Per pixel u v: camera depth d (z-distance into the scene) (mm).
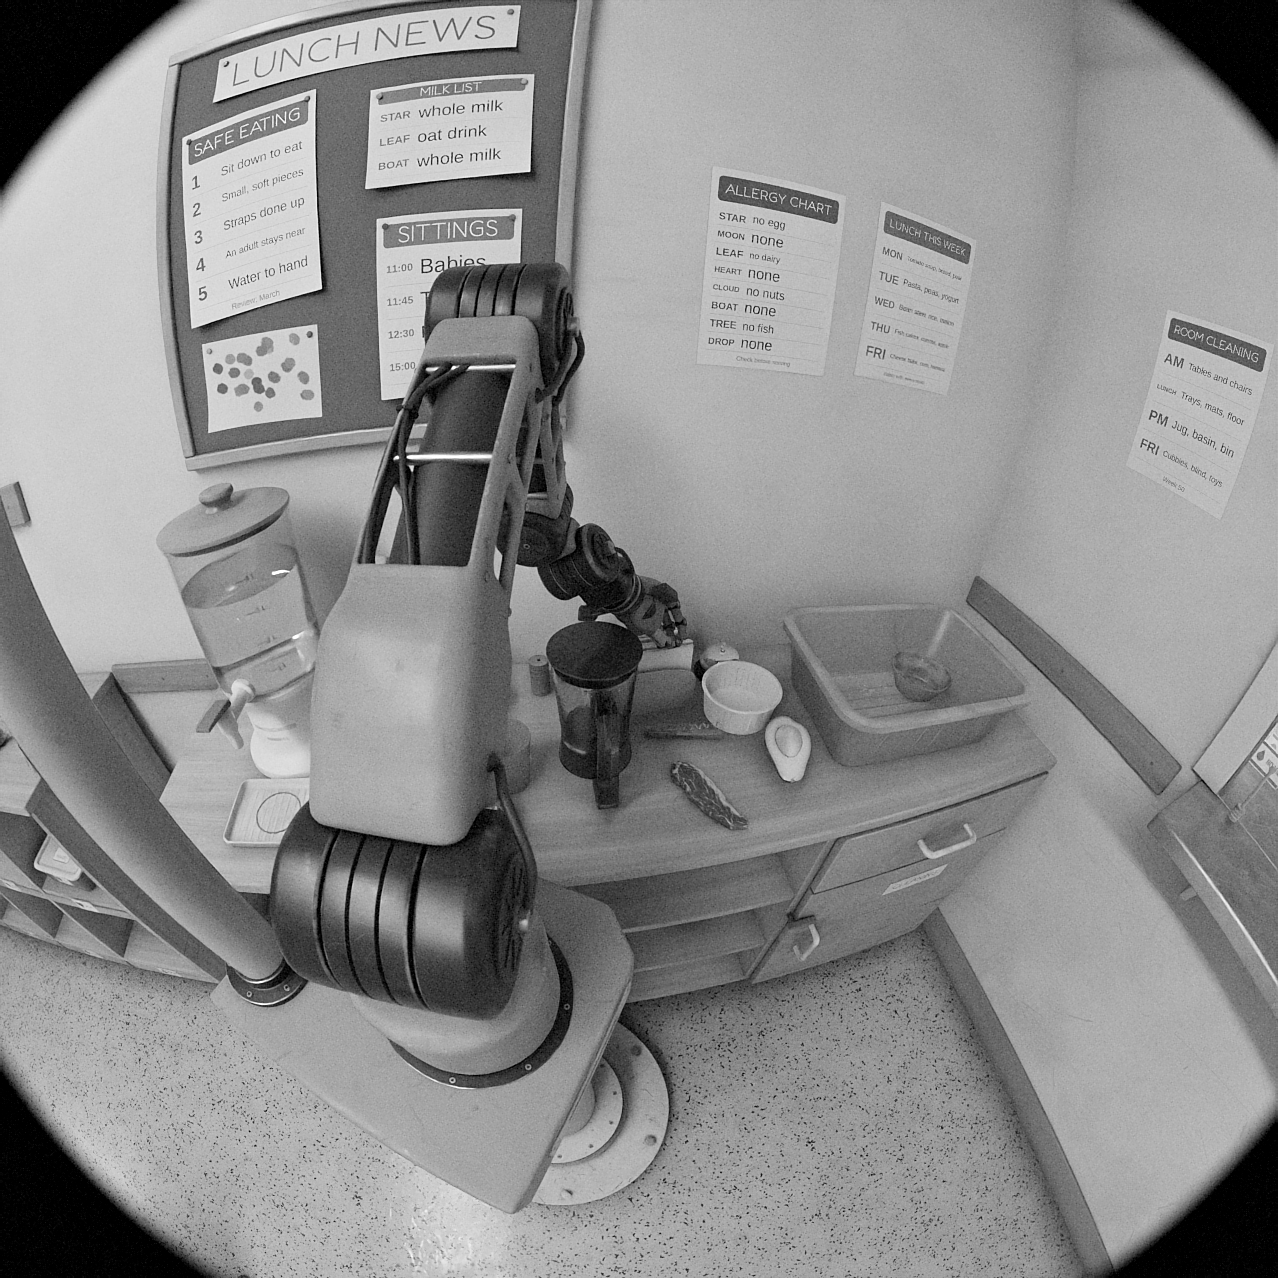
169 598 674
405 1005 195
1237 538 461
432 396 309
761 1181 693
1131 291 540
